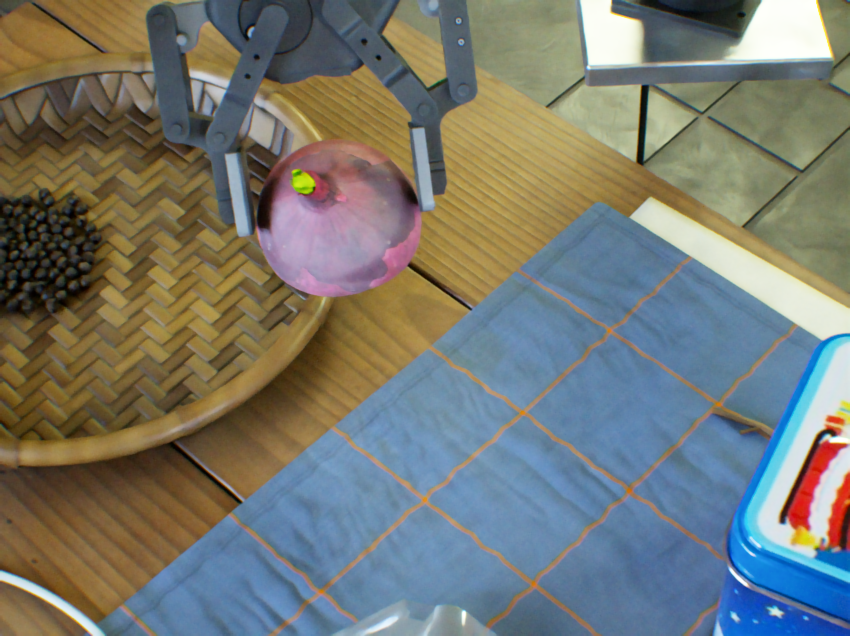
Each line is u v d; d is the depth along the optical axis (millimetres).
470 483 763
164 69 703
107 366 812
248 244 860
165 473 775
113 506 764
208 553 745
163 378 806
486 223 869
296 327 787
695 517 746
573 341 814
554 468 767
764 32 931
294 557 742
